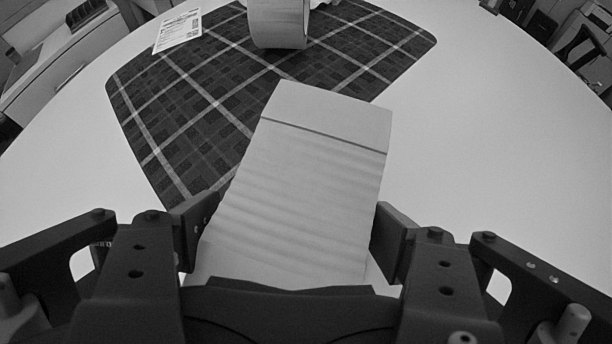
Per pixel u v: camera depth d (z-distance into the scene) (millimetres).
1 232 143
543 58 320
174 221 68
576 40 672
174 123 205
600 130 228
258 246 80
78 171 185
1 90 871
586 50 1175
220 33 275
